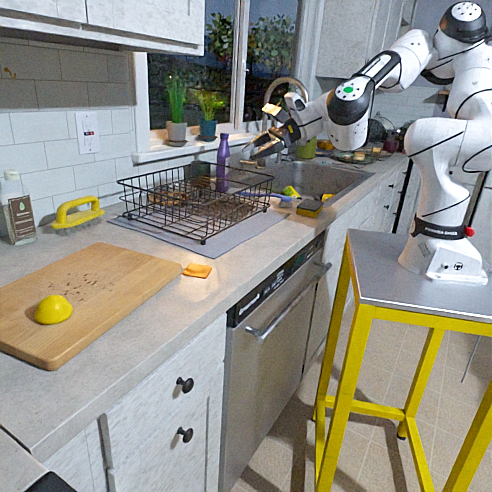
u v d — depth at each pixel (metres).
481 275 0.979
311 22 2.219
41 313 0.609
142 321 0.678
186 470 0.880
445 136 0.857
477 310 0.833
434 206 0.917
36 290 0.705
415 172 3.007
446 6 3.014
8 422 0.469
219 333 0.823
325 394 1.511
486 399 0.922
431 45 0.994
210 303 0.748
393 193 2.604
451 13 0.925
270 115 0.956
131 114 1.208
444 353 2.076
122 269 0.803
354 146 0.946
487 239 2.753
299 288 1.251
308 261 1.259
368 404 1.526
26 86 0.910
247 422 1.148
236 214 1.172
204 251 0.958
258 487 1.318
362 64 2.233
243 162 1.725
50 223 1.058
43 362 0.546
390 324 2.293
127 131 1.213
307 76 2.333
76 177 1.095
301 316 1.365
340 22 2.221
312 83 2.368
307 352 1.605
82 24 0.685
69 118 1.028
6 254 0.871
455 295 0.887
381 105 3.486
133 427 0.634
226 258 0.938
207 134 1.562
